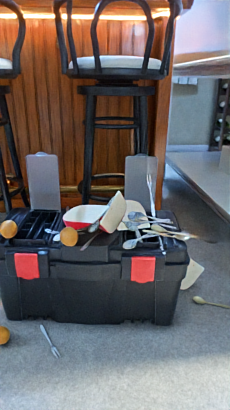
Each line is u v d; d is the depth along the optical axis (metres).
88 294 0.815
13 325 0.871
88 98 1.010
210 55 1.190
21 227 0.837
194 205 1.740
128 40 1.301
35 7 1.092
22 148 1.478
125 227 0.832
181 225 1.496
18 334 0.840
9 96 1.369
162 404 0.659
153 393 0.683
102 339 0.829
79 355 0.778
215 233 1.420
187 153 2.038
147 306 0.852
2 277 0.806
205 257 1.225
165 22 1.159
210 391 0.688
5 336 0.790
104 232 0.810
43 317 0.888
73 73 0.967
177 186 2.051
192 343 0.818
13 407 0.648
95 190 1.454
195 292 1.020
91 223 0.737
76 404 0.657
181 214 1.620
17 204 1.598
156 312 0.850
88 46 1.302
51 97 1.384
